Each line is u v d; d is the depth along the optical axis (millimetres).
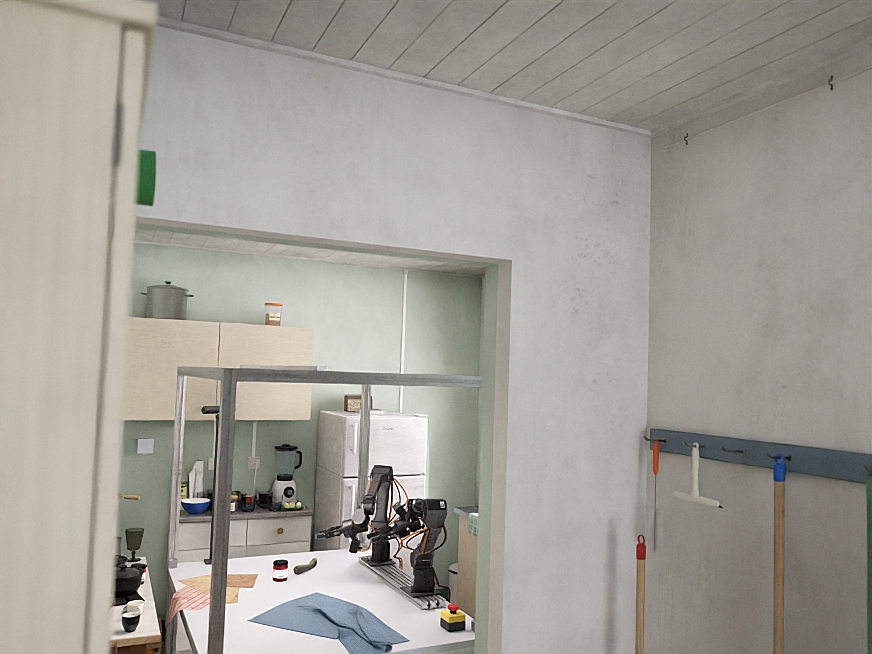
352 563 3275
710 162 1950
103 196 552
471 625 2466
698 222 1978
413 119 1822
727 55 1637
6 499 516
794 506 1656
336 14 1506
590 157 2067
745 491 1784
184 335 4148
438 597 2736
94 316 546
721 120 1922
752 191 1815
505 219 1932
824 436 1597
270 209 1652
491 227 1911
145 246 4364
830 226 1612
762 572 1726
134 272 4331
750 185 1822
